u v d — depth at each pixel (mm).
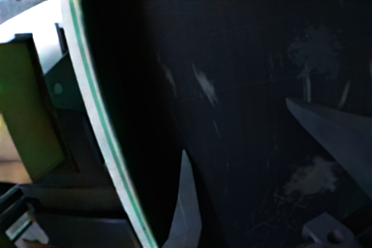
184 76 267
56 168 493
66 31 232
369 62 218
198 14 236
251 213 330
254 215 331
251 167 299
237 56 248
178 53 258
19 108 364
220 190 322
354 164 103
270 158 289
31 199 801
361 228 63
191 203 104
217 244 100
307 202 307
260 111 268
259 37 235
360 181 106
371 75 223
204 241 85
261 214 328
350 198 292
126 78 280
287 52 235
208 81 265
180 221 98
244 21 231
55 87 417
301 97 252
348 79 232
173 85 274
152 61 266
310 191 299
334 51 223
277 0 214
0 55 321
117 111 295
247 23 231
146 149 315
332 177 284
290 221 325
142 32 254
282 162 289
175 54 259
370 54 214
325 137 116
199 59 256
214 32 241
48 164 420
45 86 404
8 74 340
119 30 257
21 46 369
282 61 241
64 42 514
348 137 96
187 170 123
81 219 711
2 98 327
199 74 263
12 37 337
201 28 242
